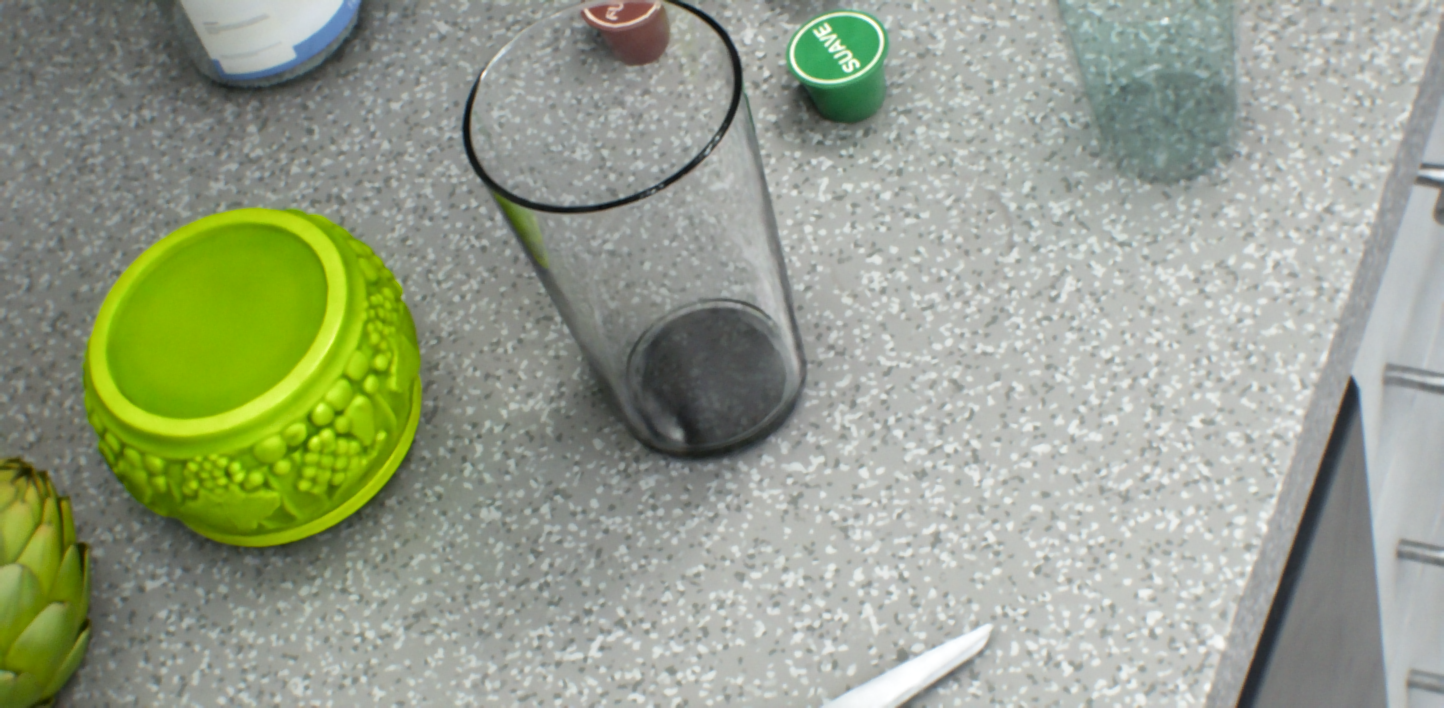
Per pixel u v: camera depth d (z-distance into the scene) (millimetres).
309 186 1112
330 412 953
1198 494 932
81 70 1186
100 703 985
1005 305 997
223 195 1121
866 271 1021
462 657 962
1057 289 996
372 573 992
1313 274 974
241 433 948
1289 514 945
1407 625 1418
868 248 1027
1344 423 1006
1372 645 1124
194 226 1002
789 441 984
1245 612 913
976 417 971
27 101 1182
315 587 994
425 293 1064
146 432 955
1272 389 949
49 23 1209
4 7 1223
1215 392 954
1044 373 976
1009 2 1084
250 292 981
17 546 935
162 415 959
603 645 951
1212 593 908
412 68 1138
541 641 958
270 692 971
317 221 998
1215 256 988
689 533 970
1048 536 936
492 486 1002
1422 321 1307
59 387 1080
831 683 922
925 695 911
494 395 1027
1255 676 953
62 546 953
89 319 1098
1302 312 965
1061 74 1056
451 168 1100
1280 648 971
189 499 963
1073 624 913
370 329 966
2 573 929
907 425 976
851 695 908
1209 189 1007
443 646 966
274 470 953
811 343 1007
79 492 1046
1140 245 999
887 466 968
